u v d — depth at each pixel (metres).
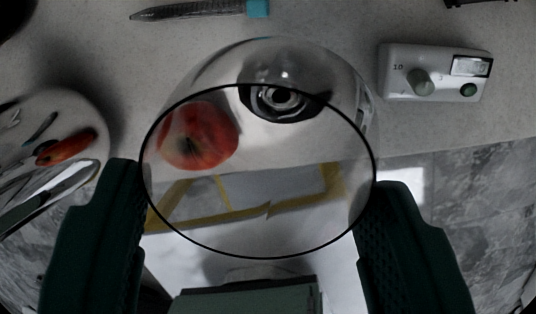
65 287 0.054
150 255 0.617
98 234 0.069
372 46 0.277
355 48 0.279
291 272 0.592
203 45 0.290
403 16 0.263
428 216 1.355
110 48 0.296
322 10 0.269
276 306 0.464
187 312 0.491
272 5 0.271
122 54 0.298
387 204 0.097
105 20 0.285
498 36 0.256
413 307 0.067
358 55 0.281
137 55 0.298
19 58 0.306
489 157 1.222
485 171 1.248
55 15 0.285
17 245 1.746
